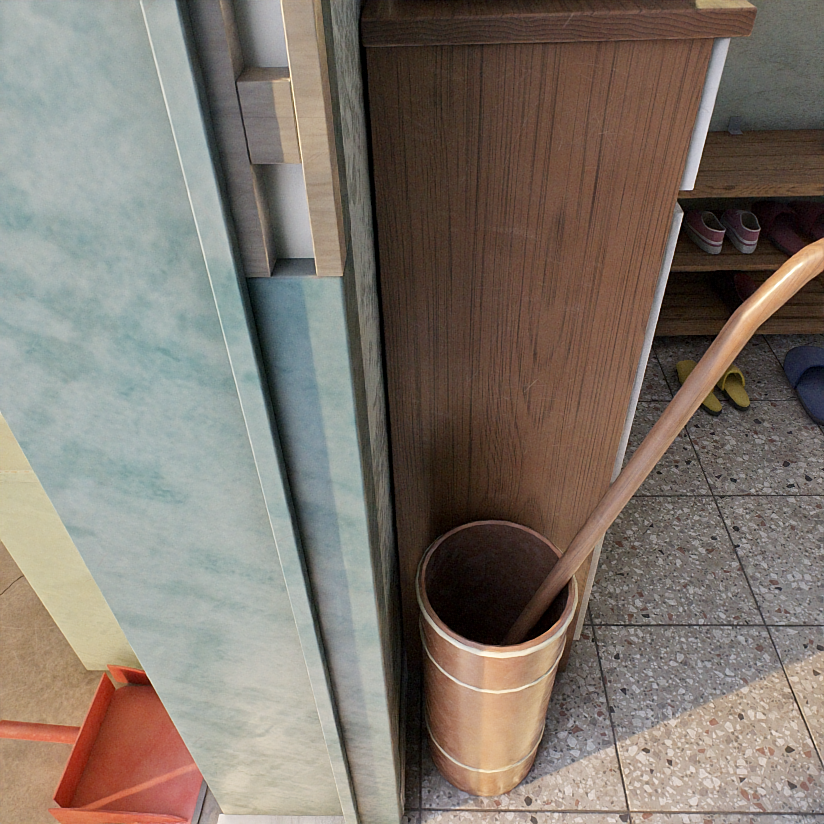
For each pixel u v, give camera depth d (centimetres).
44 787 105.0
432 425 79.7
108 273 41.9
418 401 77.4
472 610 98.8
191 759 106.9
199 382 47.4
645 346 74.3
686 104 56.0
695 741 107.2
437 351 72.8
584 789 102.5
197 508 56.1
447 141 58.4
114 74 34.4
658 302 70.6
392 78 55.2
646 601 125.9
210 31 31.3
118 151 37.0
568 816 99.9
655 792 101.9
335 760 79.5
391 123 57.5
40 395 48.4
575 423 79.1
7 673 119.0
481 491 86.9
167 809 101.7
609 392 76.0
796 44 159.6
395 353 73.1
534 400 77.0
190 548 59.6
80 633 110.9
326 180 35.7
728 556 132.7
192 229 39.9
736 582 128.3
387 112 56.9
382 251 65.3
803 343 182.1
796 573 129.3
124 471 53.4
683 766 104.5
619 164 59.4
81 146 36.9
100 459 52.5
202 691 76.4
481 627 101.8
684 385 61.2
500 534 87.9
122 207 39.1
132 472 53.4
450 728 90.7
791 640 119.3
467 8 53.2
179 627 67.9
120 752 108.1
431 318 70.1
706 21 51.4
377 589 61.0
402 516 90.4
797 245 164.7
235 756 87.5
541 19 51.5
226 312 39.5
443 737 94.5
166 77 31.3
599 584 128.8
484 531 87.7
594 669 116.4
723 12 51.0
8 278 42.3
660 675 115.3
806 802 100.3
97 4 32.4
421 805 101.6
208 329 44.5
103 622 108.7
